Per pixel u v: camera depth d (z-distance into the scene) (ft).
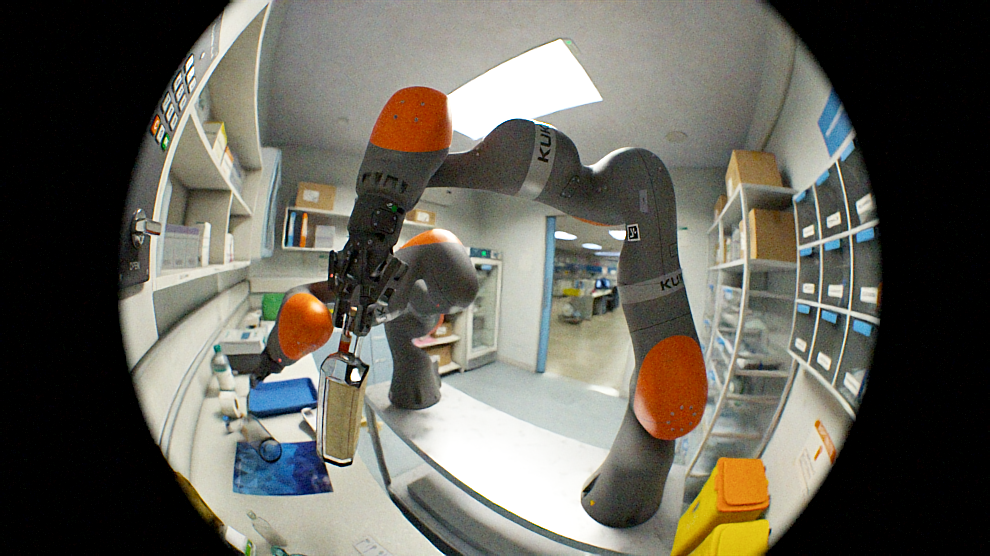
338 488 1.002
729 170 2.939
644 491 1.019
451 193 10.136
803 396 0.907
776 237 1.843
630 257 1.241
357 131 5.628
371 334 6.647
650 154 1.070
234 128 1.190
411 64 3.293
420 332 2.906
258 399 1.532
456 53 3.122
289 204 5.639
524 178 1.098
